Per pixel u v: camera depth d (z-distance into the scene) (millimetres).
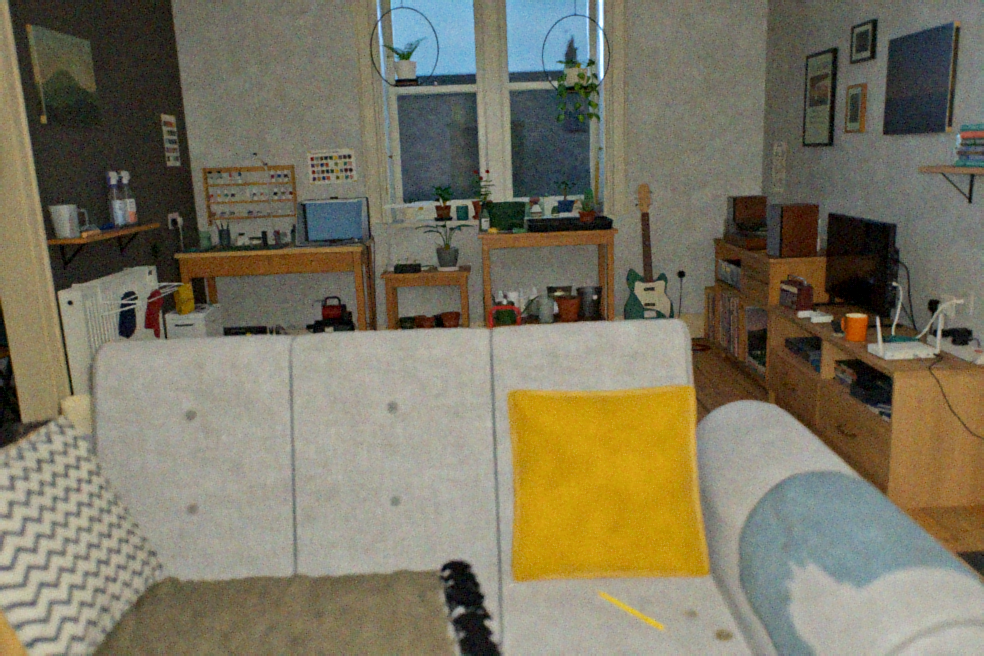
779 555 1313
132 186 4313
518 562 1590
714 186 5220
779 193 4905
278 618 1464
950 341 2936
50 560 1323
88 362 3536
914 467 2781
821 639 1126
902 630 1024
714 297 5159
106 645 1410
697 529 1592
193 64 5033
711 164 5190
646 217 5180
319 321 5075
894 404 2732
